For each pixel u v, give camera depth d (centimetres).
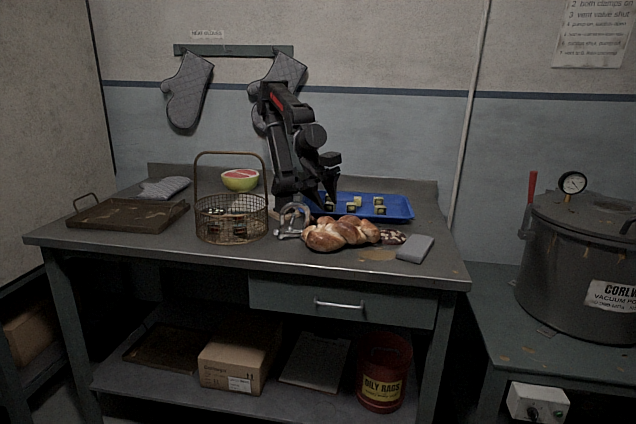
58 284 116.7
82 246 106.0
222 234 111.2
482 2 128.2
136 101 161.6
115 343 185.8
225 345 135.0
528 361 99.7
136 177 174.6
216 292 189.9
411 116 144.9
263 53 144.8
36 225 129.9
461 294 167.6
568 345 106.0
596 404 126.6
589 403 126.2
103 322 170.5
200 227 117.0
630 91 130.2
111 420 145.1
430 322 97.9
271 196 147.0
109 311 174.8
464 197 152.3
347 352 151.6
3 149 116.2
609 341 104.2
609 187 141.9
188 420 145.9
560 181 112.2
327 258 99.5
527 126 139.3
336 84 145.5
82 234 110.1
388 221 122.7
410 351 123.1
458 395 140.9
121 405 151.7
